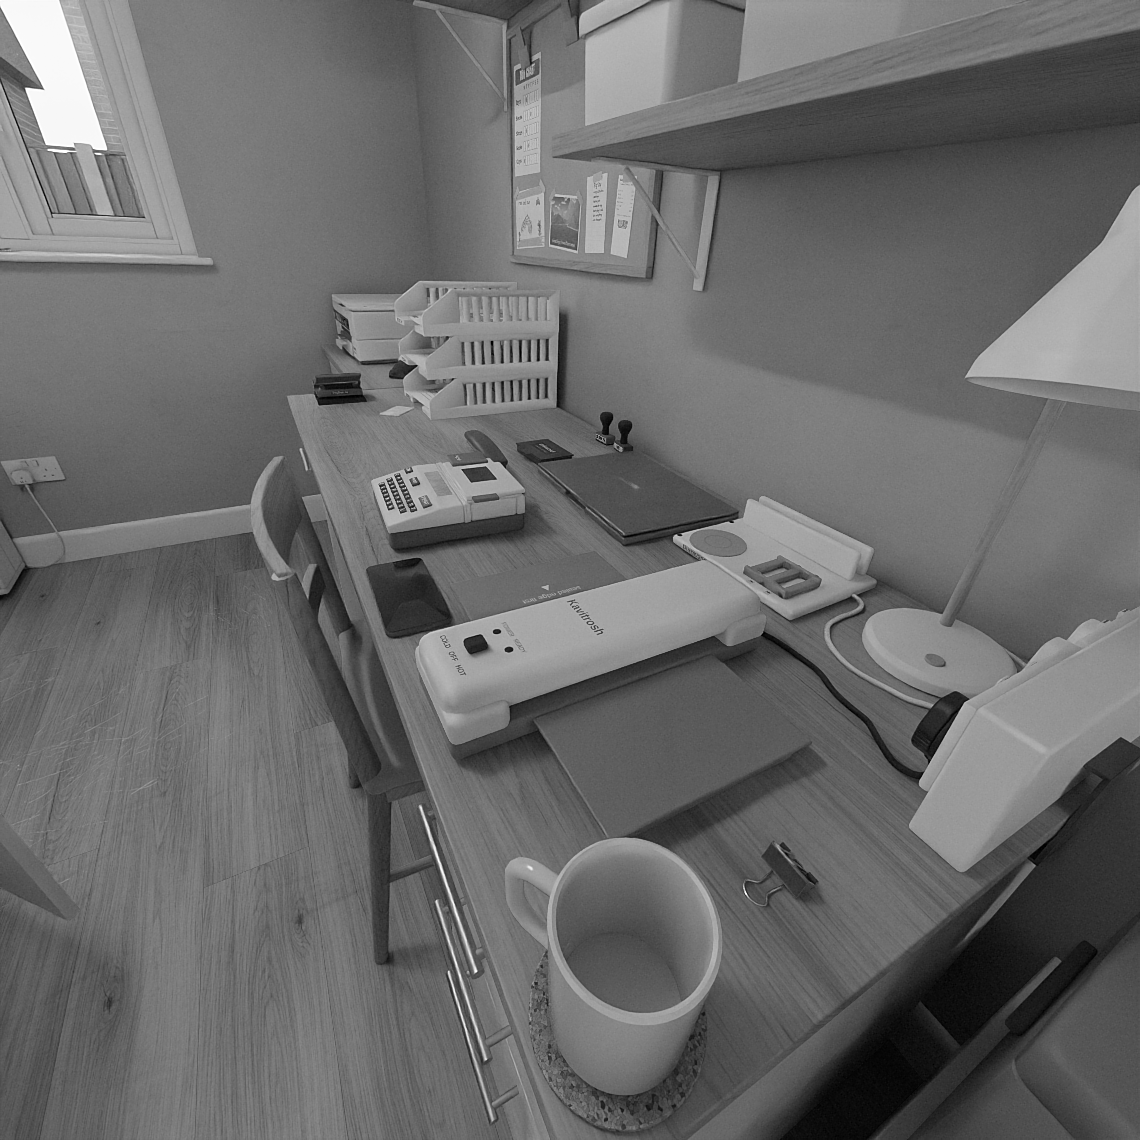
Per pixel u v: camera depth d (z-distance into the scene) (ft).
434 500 2.480
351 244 6.648
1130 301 0.882
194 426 6.777
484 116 4.899
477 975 1.284
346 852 3.741
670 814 1.287
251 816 3.943
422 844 3.811
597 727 1.499
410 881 3.590
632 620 1.676
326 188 6.283
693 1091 0.918
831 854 1.290
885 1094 2.768
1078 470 1.768
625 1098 0.892
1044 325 0.963
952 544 2.162
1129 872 1.883
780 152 2.161
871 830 1.348
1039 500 1.878
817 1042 1.429
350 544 2.487
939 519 2.185
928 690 1.770
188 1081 2.708
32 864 2.662
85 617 5.852
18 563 6.347
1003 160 1.764
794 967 1.083
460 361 4.114
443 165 6.017
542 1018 0.980
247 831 3.844
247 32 5.420
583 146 2.311
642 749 1.440
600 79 2.204
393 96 6.175
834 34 1.386
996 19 1.061
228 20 5.324
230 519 7.437
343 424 4.044
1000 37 1.062
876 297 2.212
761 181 2.561
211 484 7.170
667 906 0.981
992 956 2.390
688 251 3.068
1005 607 2.044
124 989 3.023
